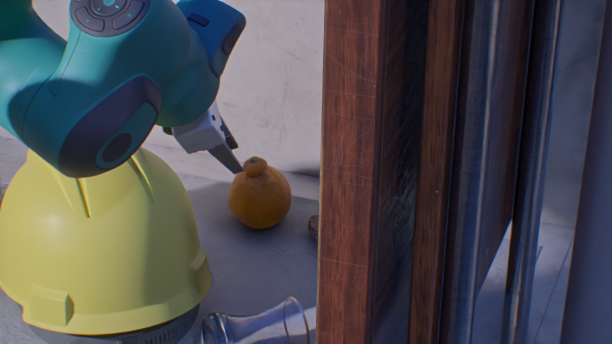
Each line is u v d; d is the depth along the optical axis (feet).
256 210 5.697
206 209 5.914
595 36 5.454
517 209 4.611
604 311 4.006
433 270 3.700
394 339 4.057
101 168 4.572
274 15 5.838
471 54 3.434
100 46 4.406
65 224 5.007
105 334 5.264
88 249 4.989
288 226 5.828
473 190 3.607
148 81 4.543
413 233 4.032
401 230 3.890
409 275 4.084
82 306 5.030
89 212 5.008
